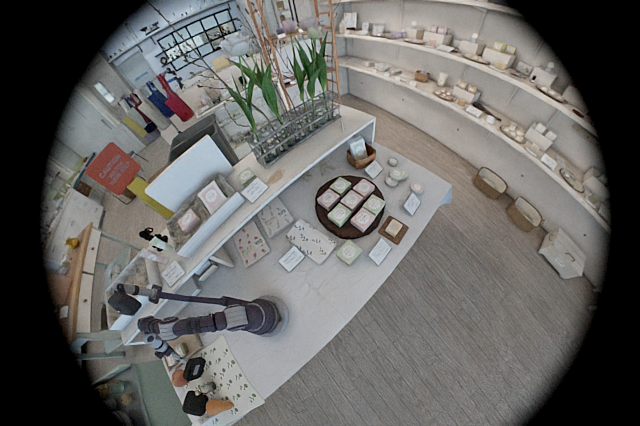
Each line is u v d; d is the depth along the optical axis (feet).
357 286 2.214
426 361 3.252
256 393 1.675
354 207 2.561
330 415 2.957
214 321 1.269
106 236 4.375
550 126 2.683
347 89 9.154
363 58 6.743
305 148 2.664
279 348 1.949
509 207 4.548
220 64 5.139
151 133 4.382
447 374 2.998
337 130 2.793
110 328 1.421
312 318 2.094
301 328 2.048
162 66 8.842
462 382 2.821
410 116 6.980
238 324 1.326
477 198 5.028
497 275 3.816
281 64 6.119
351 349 3.678
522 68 2.473
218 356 1.934
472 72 3.688
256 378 1.777
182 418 1.817
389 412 2.822
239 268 2.546
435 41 3.277
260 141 2.184
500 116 3.667
